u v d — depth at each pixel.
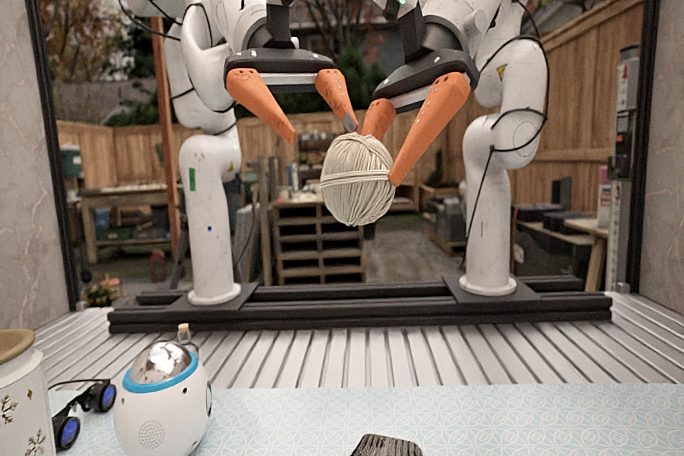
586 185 3.584
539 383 0.597
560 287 0.883
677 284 0.794
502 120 0.707
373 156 0.348
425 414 0.526
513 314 0.788
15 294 0.869
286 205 3.246
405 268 4.273
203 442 0.498
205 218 0.840
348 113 0.440
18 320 0.874
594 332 0.730
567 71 3.818
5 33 0.869
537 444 0.460
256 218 3.570
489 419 0.507
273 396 0.588
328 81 0.466
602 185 1.490
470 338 0.739
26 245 0.899
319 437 0.495
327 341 0.768
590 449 0.448
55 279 0.977
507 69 0.698
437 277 3.894
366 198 0.350
